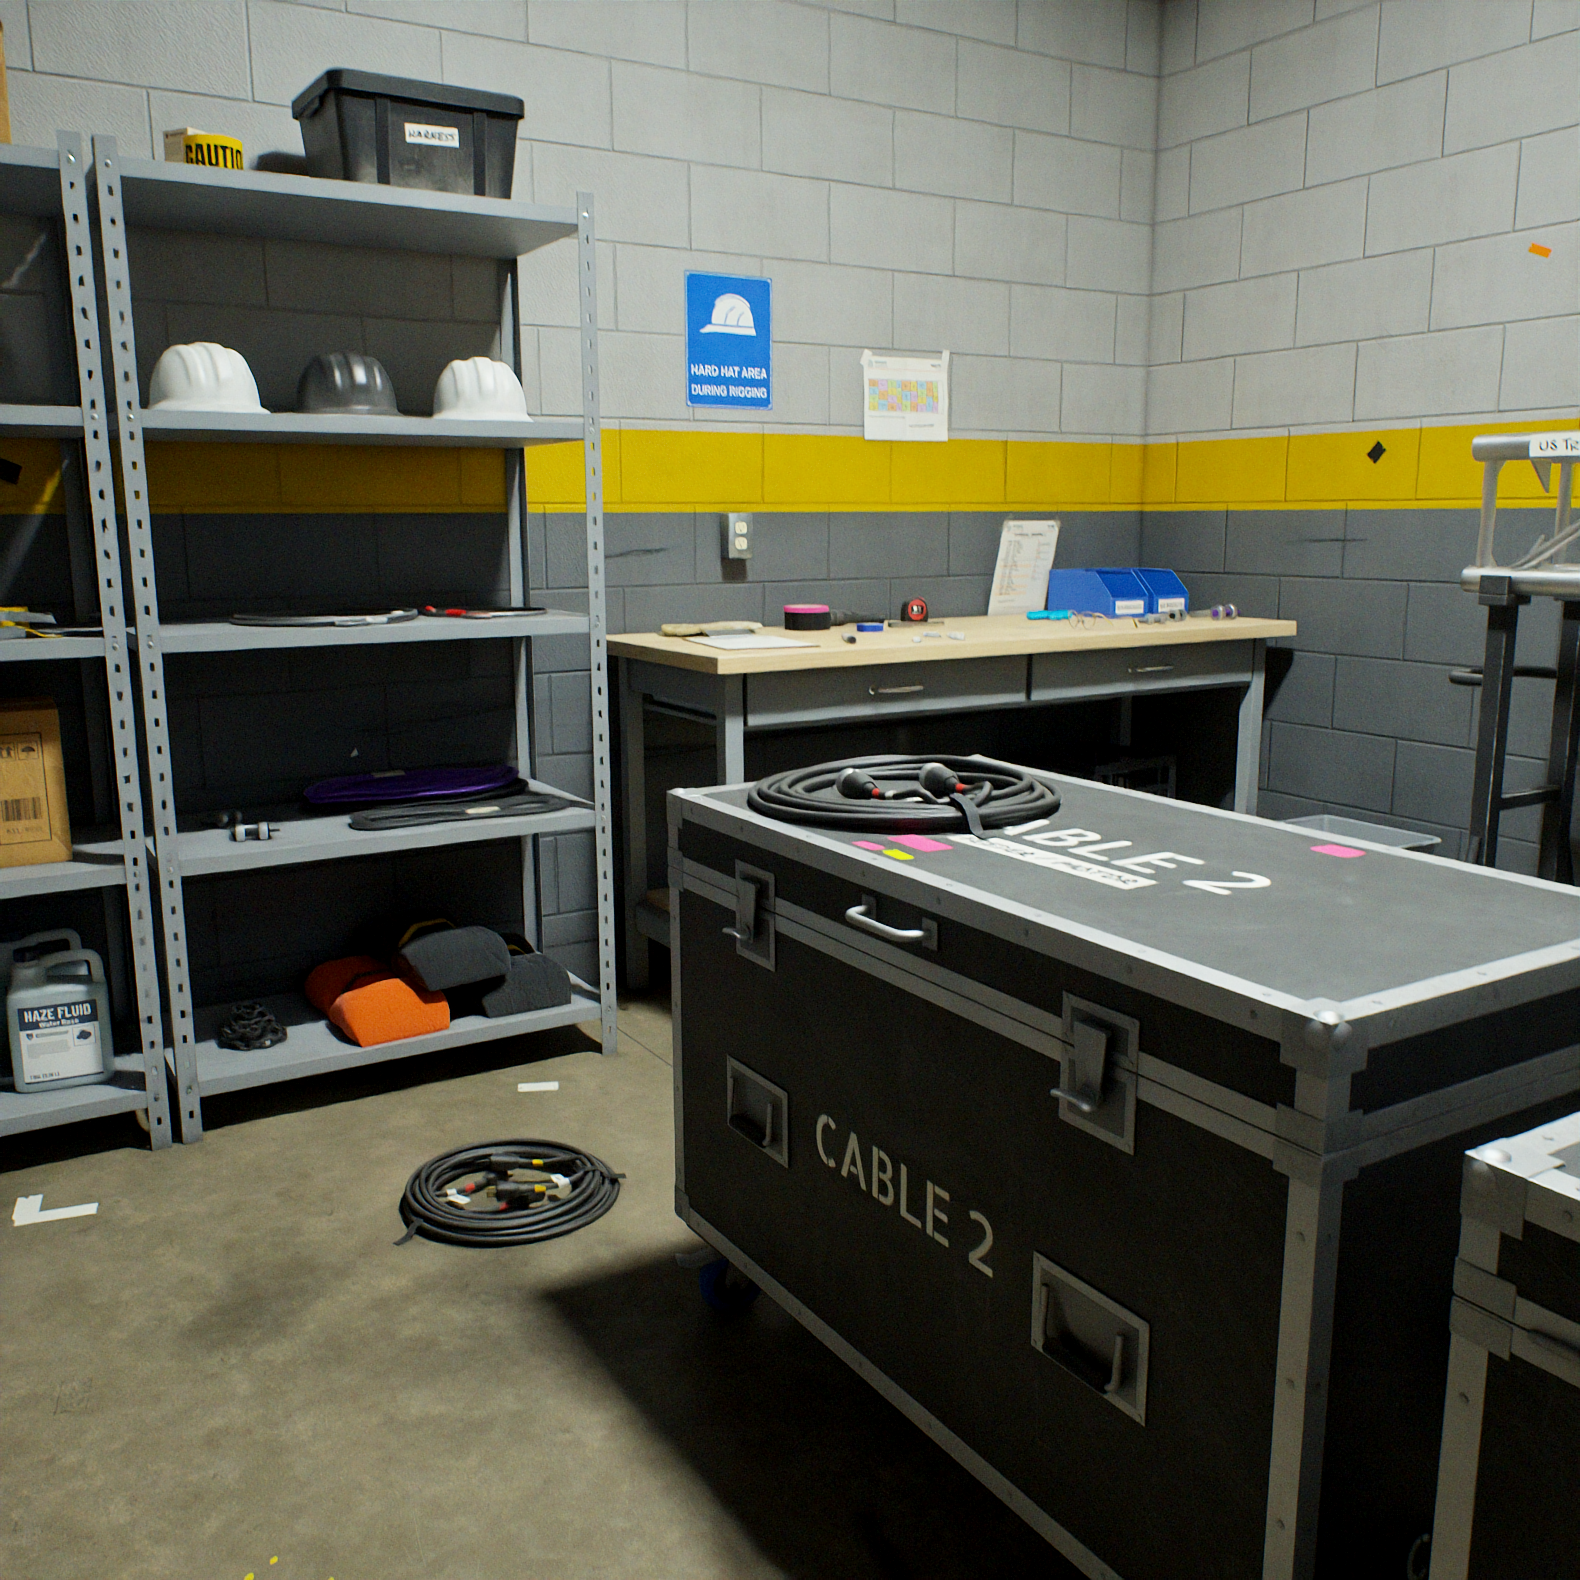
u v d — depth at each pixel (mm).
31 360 2848
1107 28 4085
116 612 2577
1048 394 4186
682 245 3523
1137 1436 1359
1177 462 4302
